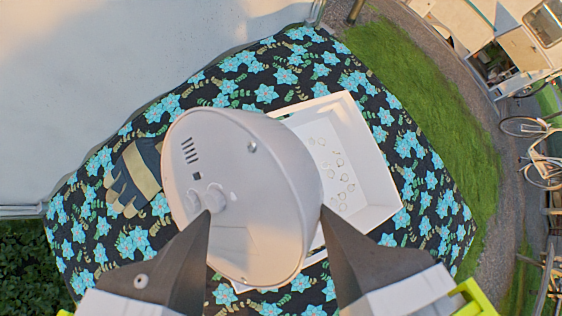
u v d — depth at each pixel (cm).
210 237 11.0
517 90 141.9
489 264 103.6
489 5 116.5
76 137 27.0
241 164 8.2
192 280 5.9
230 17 36.1
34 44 10.3
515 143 165.8
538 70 102.1
